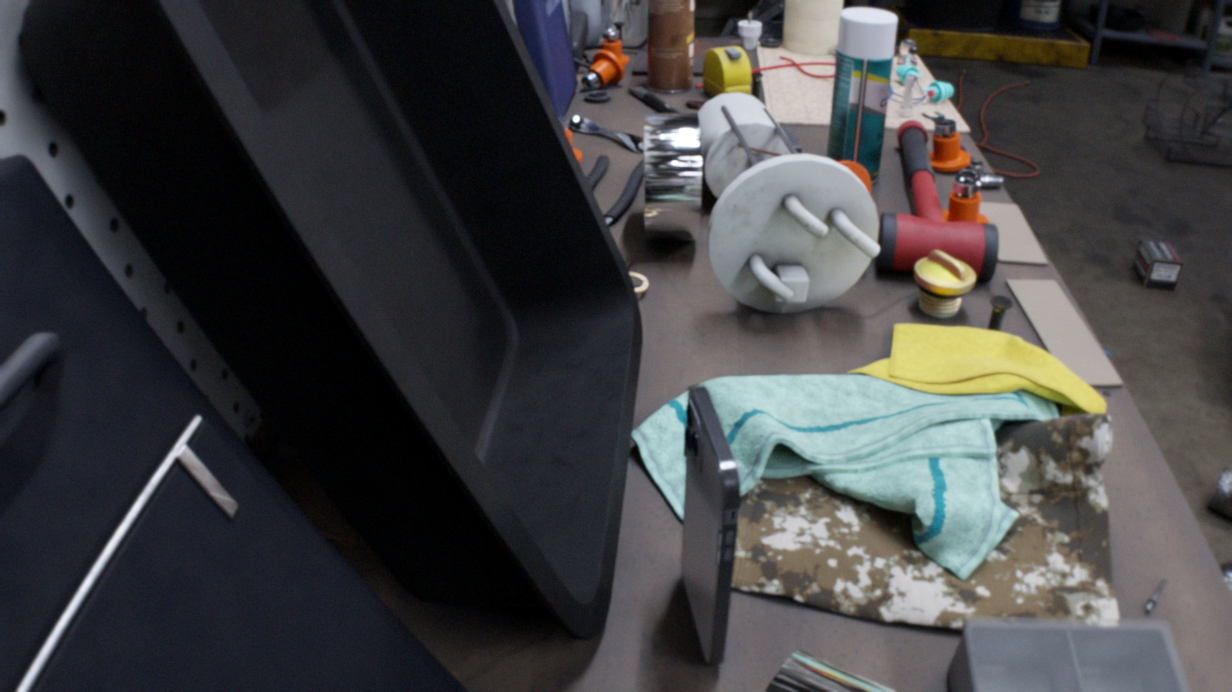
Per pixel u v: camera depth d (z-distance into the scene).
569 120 1.106
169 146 0.303
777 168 0.659
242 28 0.440
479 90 0.582
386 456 0.386
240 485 0.298
